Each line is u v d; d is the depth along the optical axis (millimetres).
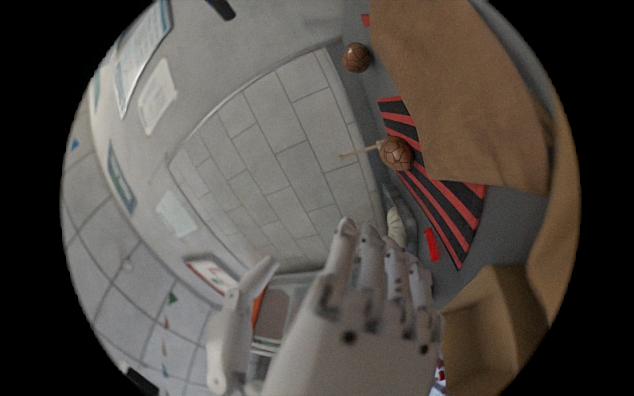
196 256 789
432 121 93
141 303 630
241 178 448
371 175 413
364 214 486
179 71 244
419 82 87
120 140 345
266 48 246
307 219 514
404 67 87
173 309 965
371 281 70
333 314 59
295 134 368
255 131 367
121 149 378
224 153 404
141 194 551
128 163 432
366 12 80
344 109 326
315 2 165
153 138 369
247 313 72
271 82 296
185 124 352
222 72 274
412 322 54
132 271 681
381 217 487
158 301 839
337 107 325
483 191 64
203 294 1324
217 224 575
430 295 70
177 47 186
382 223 501
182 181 469
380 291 66
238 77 287
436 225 160
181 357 680
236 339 51
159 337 607
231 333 52
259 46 241
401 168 168
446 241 136
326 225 522
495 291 50
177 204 549
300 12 186
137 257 796
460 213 99
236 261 728
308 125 354
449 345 74
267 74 283
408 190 251
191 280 1123
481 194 67
